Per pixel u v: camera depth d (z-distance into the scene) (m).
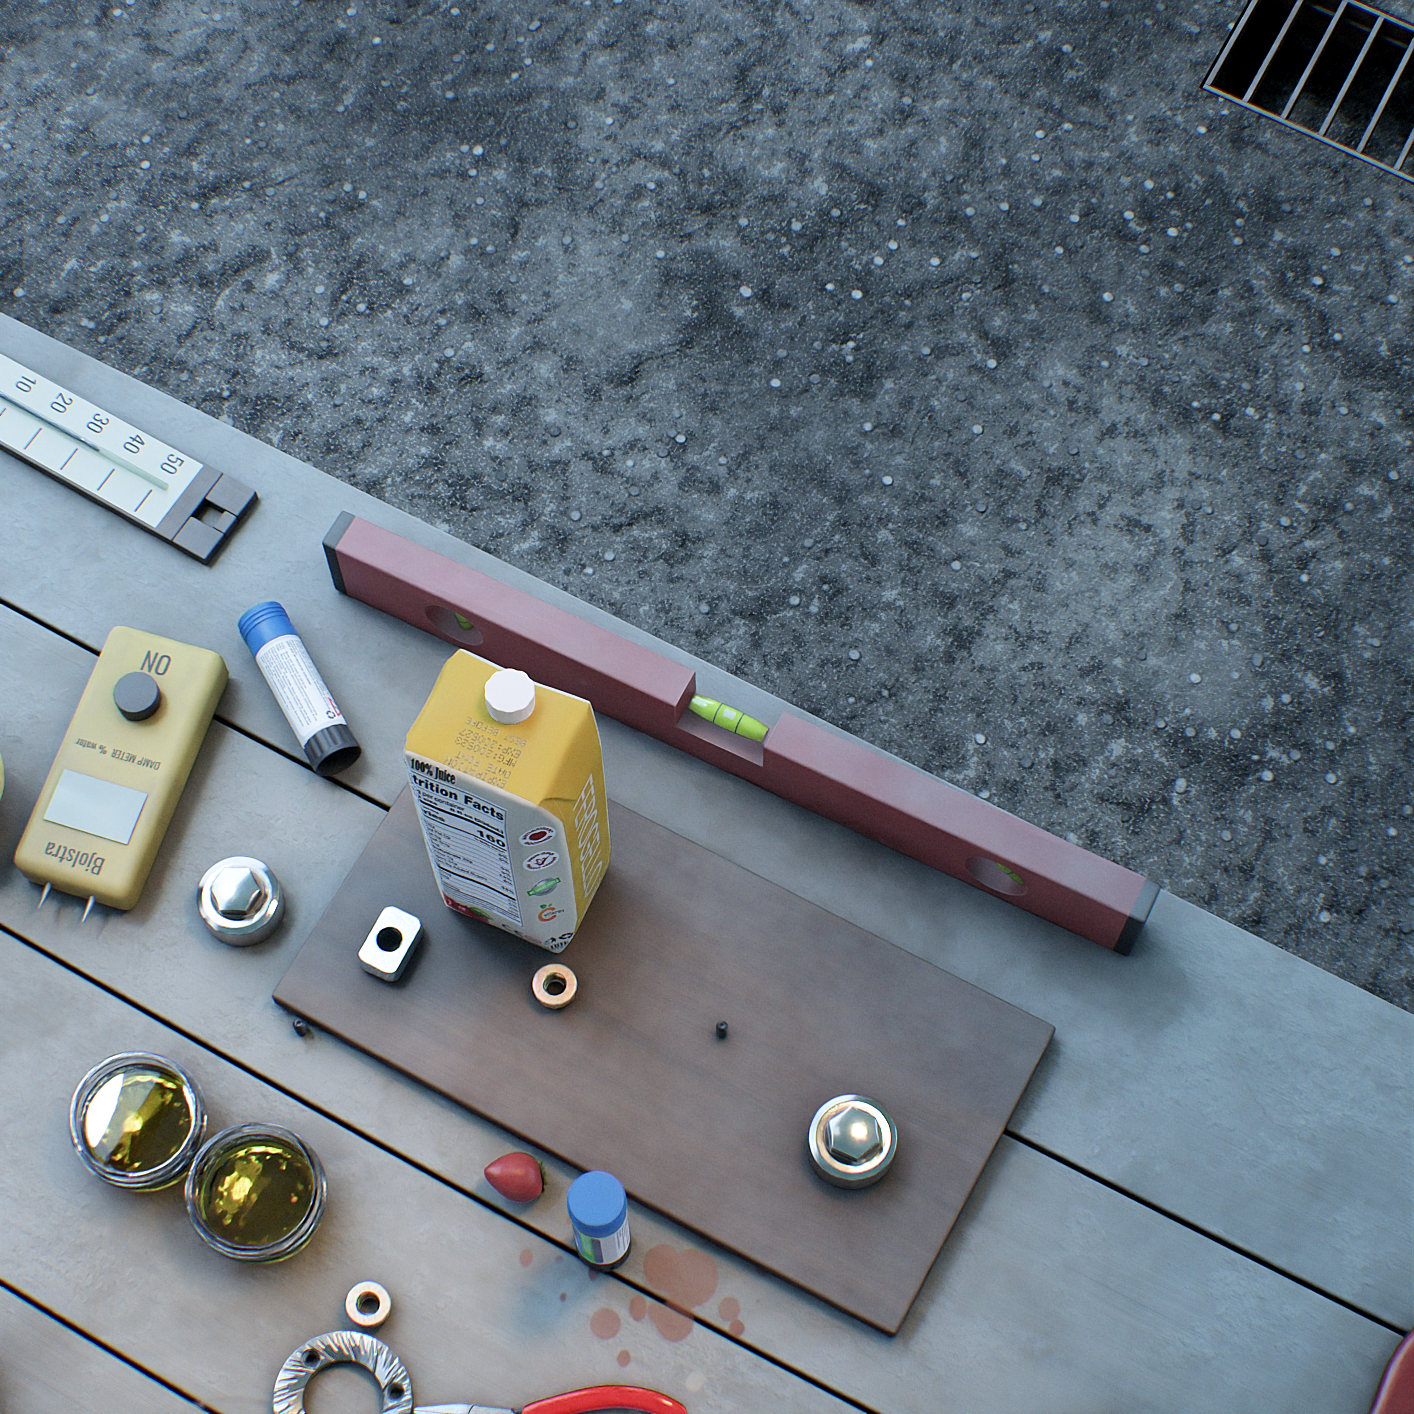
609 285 2.411
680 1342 1.159
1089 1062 1.214
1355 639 2.253
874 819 1.239
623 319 2.395
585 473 2.325
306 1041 1.220
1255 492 2.316
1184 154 2.476
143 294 2.411
